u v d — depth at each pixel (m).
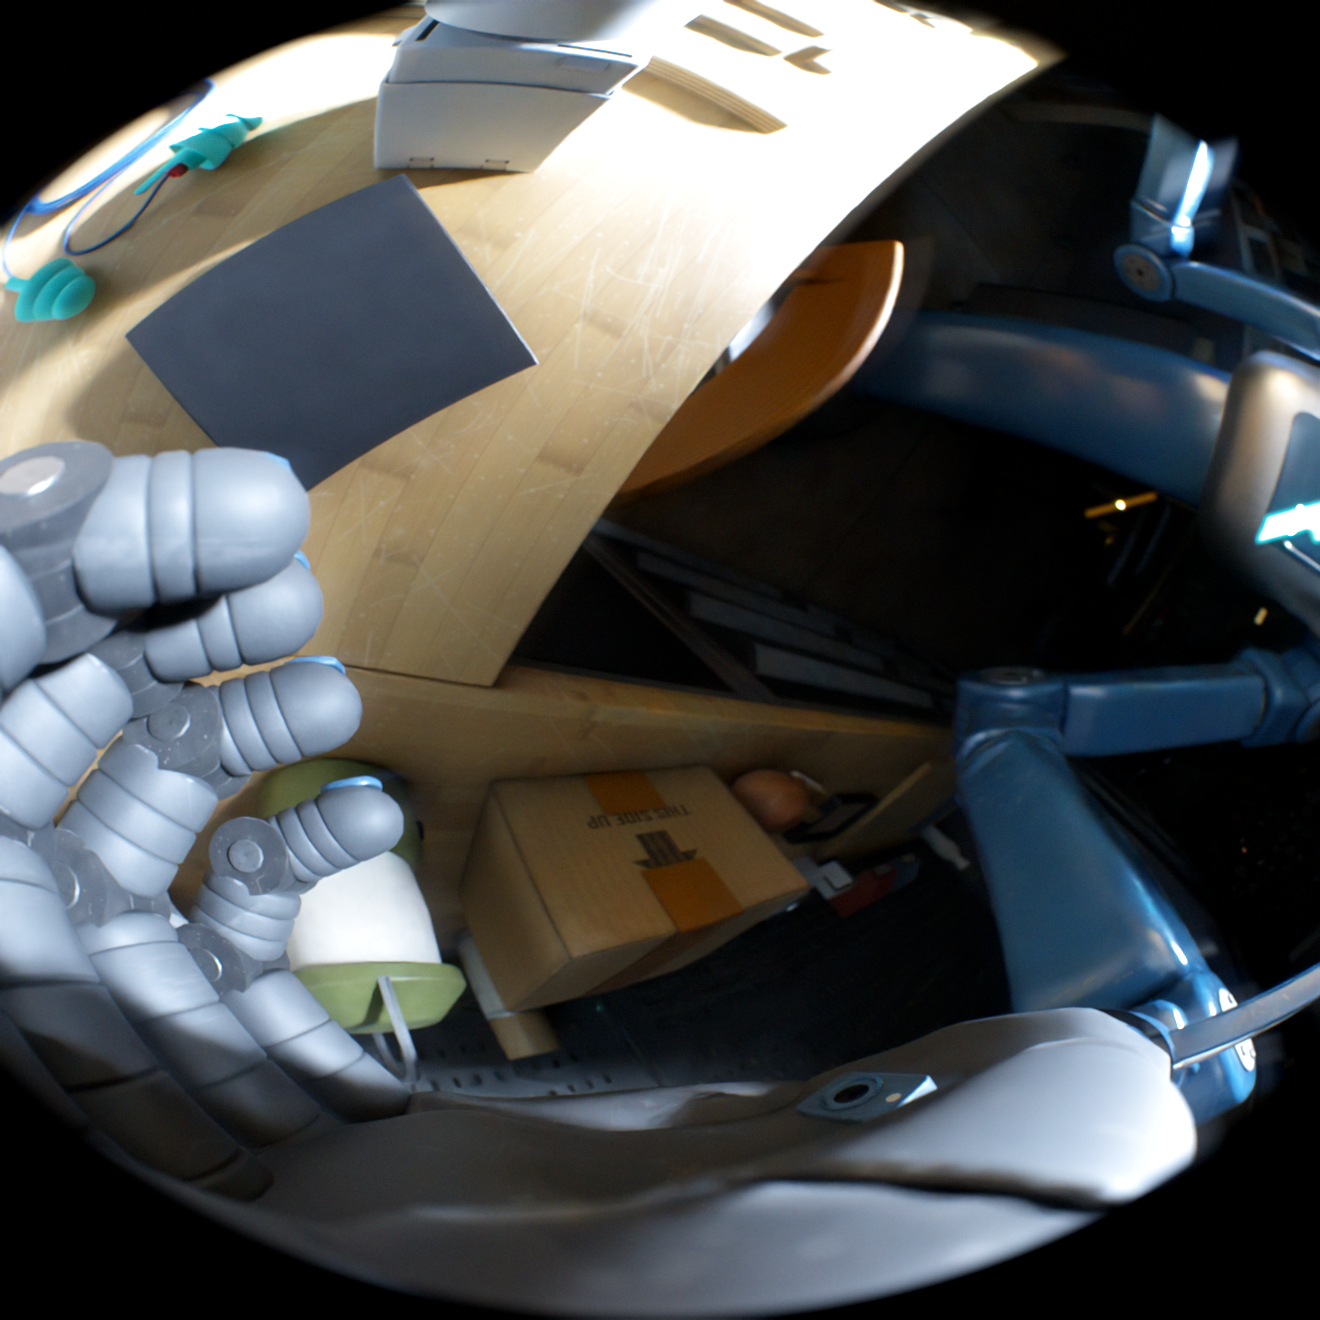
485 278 0.126
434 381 0.128
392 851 0.221
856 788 0.660
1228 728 0.287
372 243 0.084
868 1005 0.675
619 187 0.110
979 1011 0.710
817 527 1.582
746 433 0.346
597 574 0.650
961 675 0.432
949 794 1.037
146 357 0.073
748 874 0.303
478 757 0.294
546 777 0.336
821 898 0.969
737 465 1.296
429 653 0.231
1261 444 0.194
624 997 0.556
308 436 0.121
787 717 0.445
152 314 0.063
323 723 0.071
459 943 0.472
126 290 0.058
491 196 0.099
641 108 0.076
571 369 0.167
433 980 0.157
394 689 0.235
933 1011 0.689
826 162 0.113
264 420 0.110
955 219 0.839
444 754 0.280
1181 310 0.626
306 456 0.125
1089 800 0.199
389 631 0.213
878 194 0.743
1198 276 0.162
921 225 0.850
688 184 0.115
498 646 0.246
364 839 0.074
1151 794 5.142
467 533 0.199
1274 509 0.209
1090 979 0.091
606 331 0.160
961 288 1.068
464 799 0.317
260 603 0.055
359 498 0.168
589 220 0.120
